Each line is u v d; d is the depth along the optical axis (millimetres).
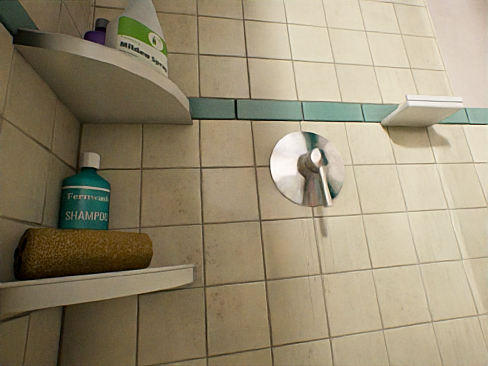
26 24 360
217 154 569
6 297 267
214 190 547
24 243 301
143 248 389
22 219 347
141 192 520
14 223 332
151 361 448
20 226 343
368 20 762
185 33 636
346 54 712
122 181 518
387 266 571
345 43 722
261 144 594
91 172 473
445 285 584
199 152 565
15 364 330
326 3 750
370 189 614
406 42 767
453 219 634
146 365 446
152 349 453
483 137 722
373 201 607
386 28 767
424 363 531
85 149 521
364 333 526
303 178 574
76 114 499
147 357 448
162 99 477
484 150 710
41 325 385
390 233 593
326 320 519
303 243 551
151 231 503
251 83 632
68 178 446
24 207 352
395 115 619
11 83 332
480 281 602
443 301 573
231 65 636
